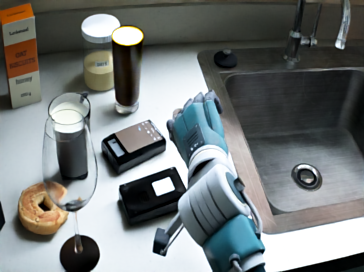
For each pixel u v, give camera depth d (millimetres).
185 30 1183
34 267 720
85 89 1035
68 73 1067
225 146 681
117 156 868
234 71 1140
